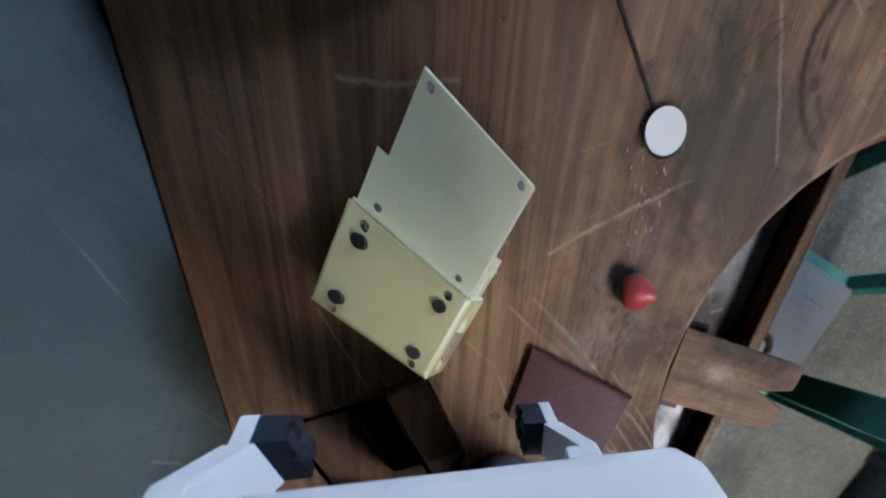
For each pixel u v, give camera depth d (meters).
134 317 0.209
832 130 0.213
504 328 0.261
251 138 0.197
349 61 0.184
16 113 0.152
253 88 0.187
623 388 0.292
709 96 0.201
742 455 1.394
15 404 0.169
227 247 0.223
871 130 0.214
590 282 0.248
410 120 0.172
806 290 0.861
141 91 0.185
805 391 0.442
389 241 0.195
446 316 0.217
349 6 0.175
